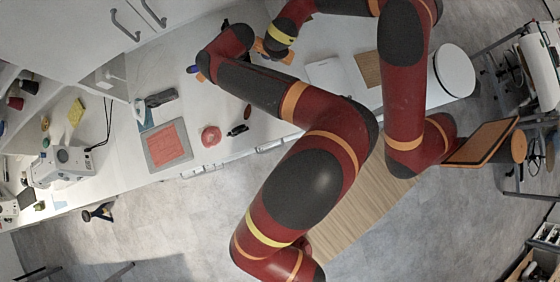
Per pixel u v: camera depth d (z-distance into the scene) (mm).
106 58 531
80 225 1535
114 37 471
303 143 295
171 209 1595
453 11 1851
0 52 193
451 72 1023
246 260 472
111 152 904
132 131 917
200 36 969
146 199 1596
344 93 933
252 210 354
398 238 1600
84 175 794
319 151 267
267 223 325
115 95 817
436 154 544
